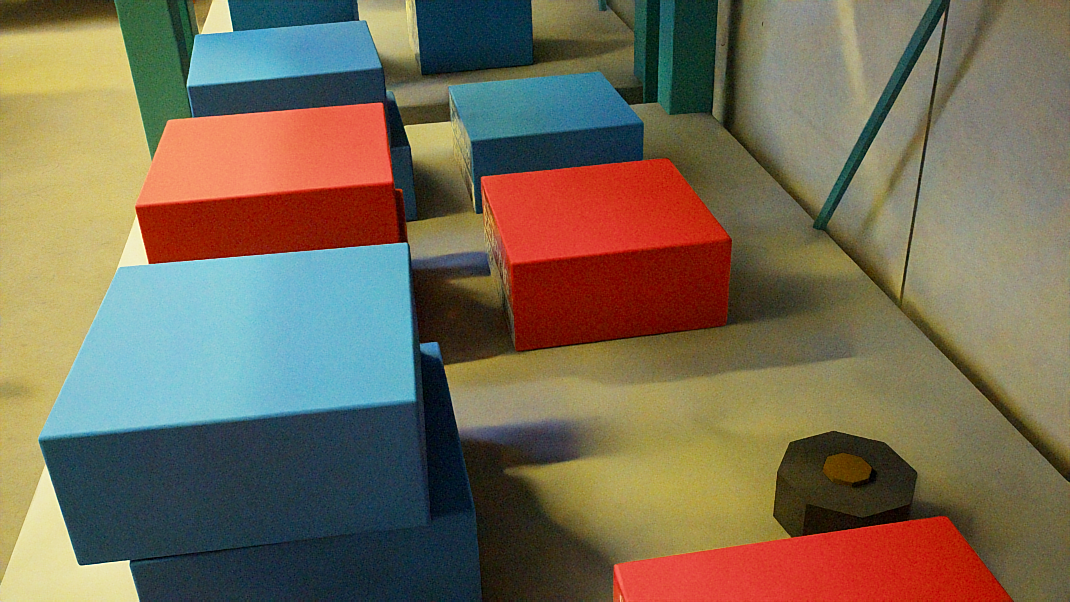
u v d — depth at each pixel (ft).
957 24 1.686
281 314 1.209
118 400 1.069
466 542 1.174
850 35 2.053
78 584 1.310
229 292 1.259
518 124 2.198
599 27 3.426
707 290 1.745
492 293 1.913
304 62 2.062
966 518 1.359
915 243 1.894
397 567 1.172
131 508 1.070
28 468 4.306
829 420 1.548
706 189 2.283
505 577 1.293
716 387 1.631
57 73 9.010
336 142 1.680
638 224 1.763
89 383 1.098
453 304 1.883
